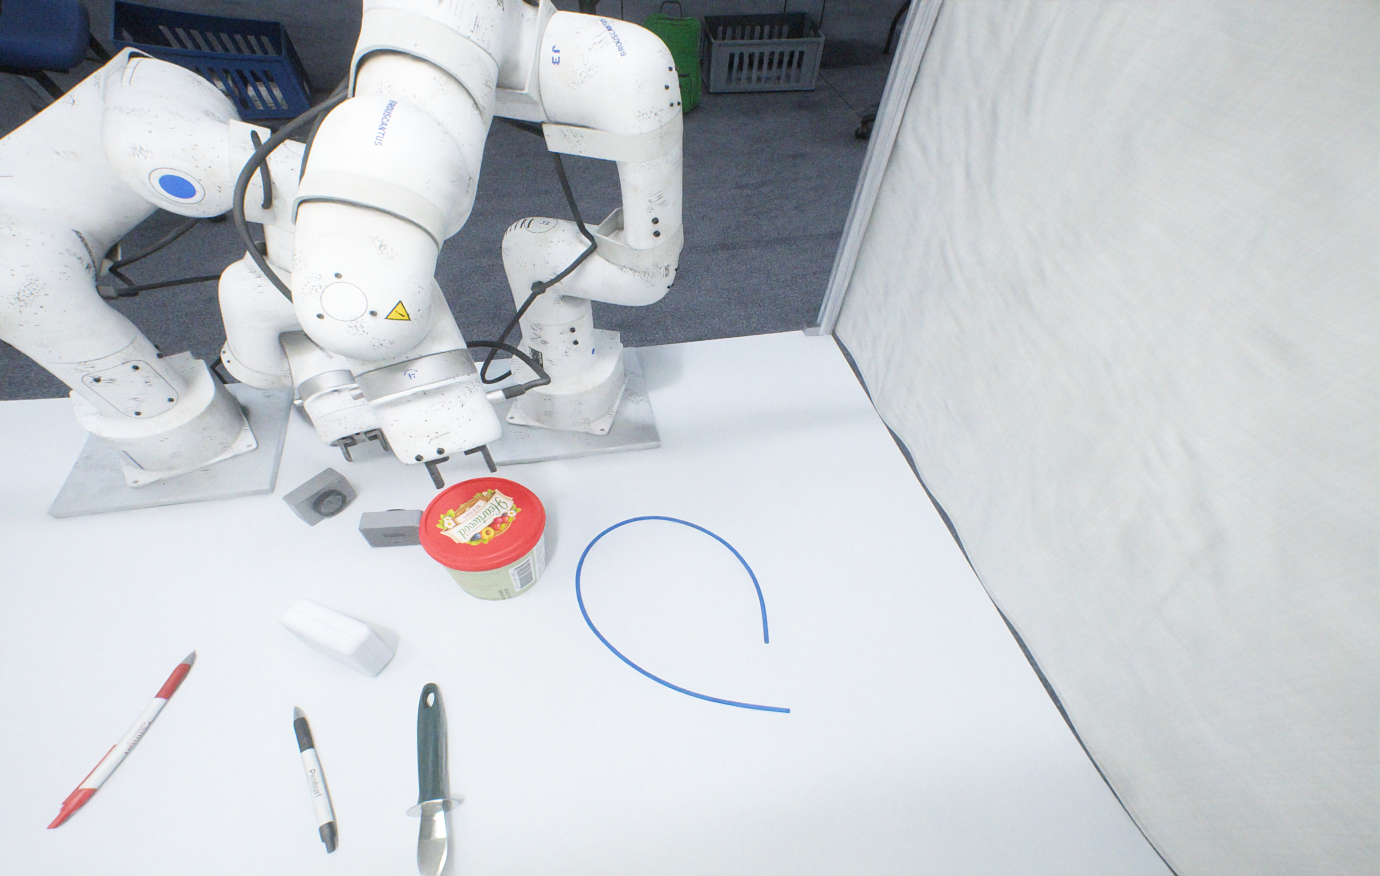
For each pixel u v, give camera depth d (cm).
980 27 62.7
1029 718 64.4
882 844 57.3
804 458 85.1
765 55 319.3
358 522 77.6
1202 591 48.9
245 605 70.7
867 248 88.0
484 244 242.8
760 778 60.4
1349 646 42.2
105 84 60.6
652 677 65.7
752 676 66.4
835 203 265.4
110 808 59.3
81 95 63.7
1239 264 43.2
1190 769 53.1
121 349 69.3
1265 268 42.0
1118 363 52.3
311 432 86.6
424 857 54.1
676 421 89.1
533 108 52.0
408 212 39.0
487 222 252.3
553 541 76.3
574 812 58.4
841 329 99.5
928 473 81.4
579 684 65.6
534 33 48.9
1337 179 39.6
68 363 68.0
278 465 82.5
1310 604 43.2
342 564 74.0
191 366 81.9
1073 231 54.4
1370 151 38.8
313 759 60.0
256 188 58.7
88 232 69.4
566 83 49.5
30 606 70.8
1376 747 43.0
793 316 218.8
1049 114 55.1
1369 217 38.4
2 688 65.8
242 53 311.0
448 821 57.9
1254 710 47.5
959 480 75.9
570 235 66.1
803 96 330.8
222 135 57.2
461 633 68.9
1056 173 55.5
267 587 72.1
